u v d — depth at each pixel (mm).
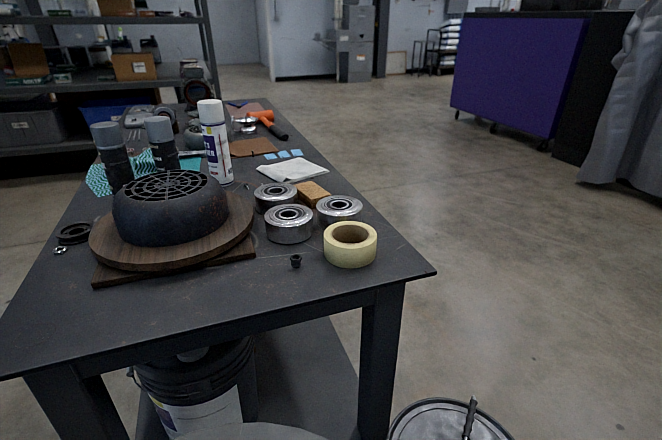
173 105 2052
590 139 3356
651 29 2509
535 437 1305
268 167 1179
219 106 990
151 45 4153
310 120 5155
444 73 8906
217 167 1056
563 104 3620
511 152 3911
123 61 3081
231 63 10758
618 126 2777
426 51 8663
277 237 806
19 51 3075
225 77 8640
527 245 2362
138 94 4086
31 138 3135
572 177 3312
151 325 605
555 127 3726
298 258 744
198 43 10262
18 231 2566
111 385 1499
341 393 1176
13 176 3430
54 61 3855
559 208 2798
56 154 3959
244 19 10355
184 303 650
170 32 9939
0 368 537
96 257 726
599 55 3169
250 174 1169
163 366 829
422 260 756
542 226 2568
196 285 693
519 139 4300
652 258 2231
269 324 701
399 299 790
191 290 680
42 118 3081
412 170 3496
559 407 1402
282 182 1088
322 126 4878
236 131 1545
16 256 2303
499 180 3270
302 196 983
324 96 6621
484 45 4355
